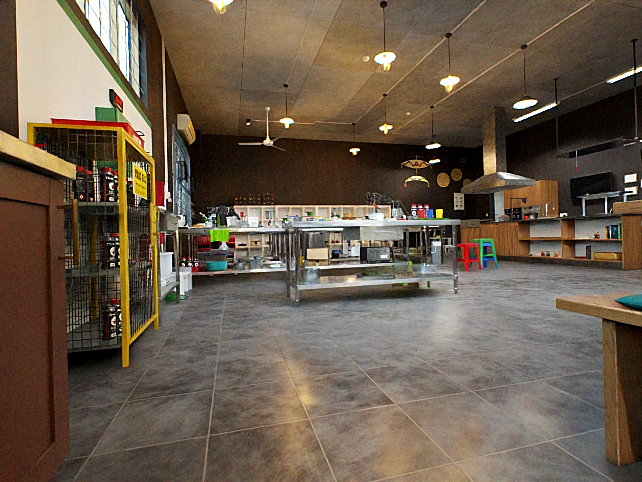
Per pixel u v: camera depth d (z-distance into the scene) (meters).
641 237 5.297
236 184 9.849
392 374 1.536
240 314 2.825
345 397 1.328
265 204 9.730
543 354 1.738
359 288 4.058
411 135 10.283
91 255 2.291
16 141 0.635
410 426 1.116
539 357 1.698
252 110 7.955
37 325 0.745
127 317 1.726
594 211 8.068
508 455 0.960
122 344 1.707
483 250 6.184
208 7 4.384
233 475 0.906
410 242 11.309
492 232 7.793
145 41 4.017
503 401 1.266
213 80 6.404
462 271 5.586
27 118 1.616
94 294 2.303
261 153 10.043
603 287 3.706
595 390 1.335
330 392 1.374
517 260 7.191
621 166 7.489
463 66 6.103
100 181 1.779
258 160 10.019
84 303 2.186
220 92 6.935
